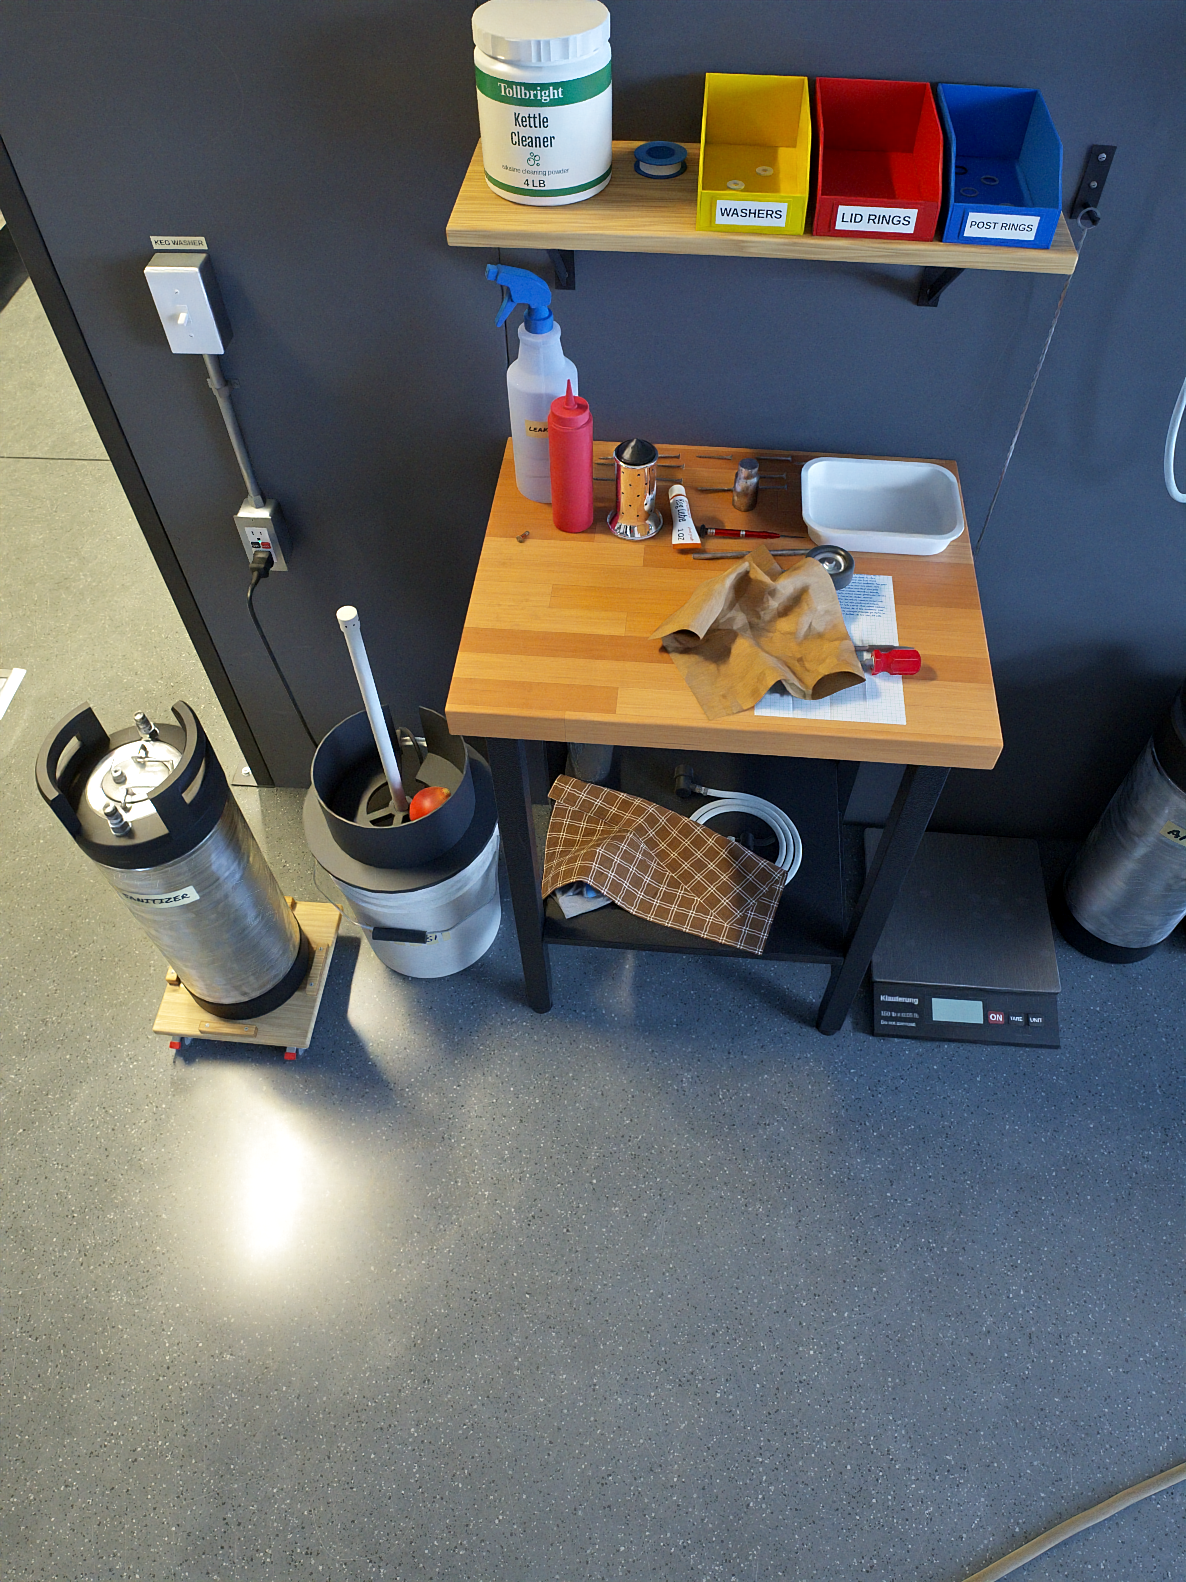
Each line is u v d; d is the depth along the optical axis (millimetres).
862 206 1005
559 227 1046
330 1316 1665
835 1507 1509
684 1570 1466
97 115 1178
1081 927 1976
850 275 1264
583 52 966
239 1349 1636
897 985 1944
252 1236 1735
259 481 1598
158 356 1434
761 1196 1769
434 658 1889
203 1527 1497
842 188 1084
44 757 1405
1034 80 1072
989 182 1094
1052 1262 1701
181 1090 1879
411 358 1408
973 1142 1816
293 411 1491
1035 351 1319
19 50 1124
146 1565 1468
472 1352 1634
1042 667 1773
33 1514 1502
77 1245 1725
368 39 1097
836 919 1729
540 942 1732
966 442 1437
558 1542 1488
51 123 1188
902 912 2013
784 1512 1506
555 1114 1853
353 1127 1841
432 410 1471
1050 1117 1839
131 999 1981
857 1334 1644
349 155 1198
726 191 1008
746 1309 1668
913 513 1390
